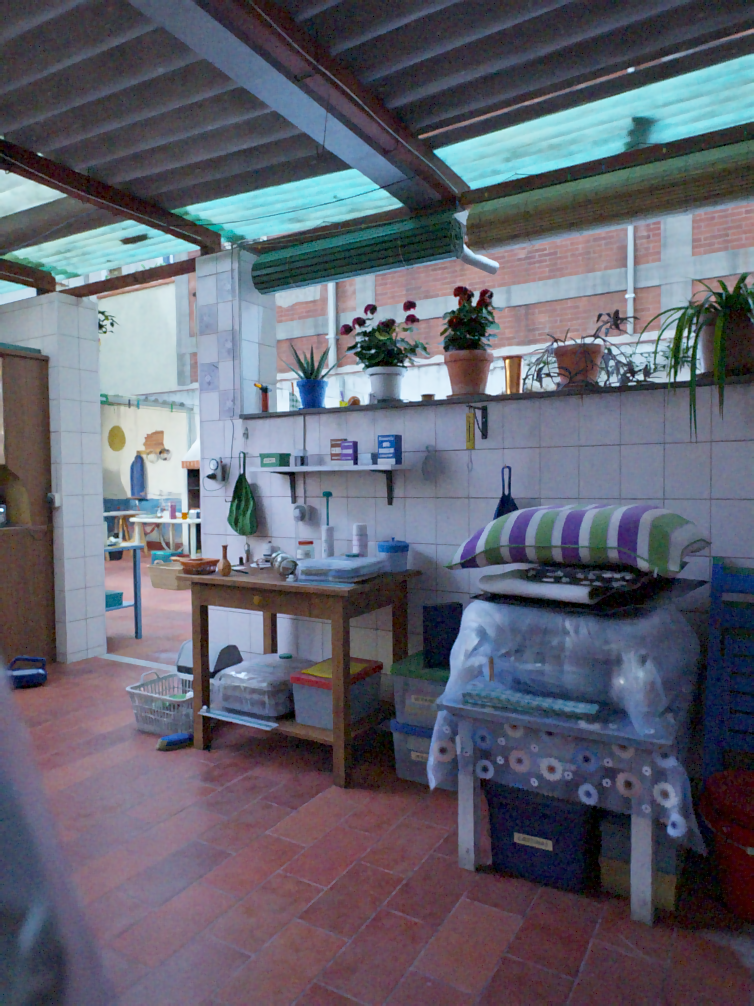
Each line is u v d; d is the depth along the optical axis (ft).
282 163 9.796
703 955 5.360
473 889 6.251
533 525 6.272
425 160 8.639
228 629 11.760
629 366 8.140
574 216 8.537
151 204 11.104
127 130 8.938
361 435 10.219
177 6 5.714
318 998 4.960
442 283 27.967
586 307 25.045
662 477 8.082
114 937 5.649
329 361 30.511
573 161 9.397
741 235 22.405
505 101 8.072
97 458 14.717
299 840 7.132
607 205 8.310
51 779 8.658
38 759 9.287
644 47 6.899
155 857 6.842
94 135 9.178
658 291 23.767
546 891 6.209
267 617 10.817
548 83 7.478
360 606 8.602
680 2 6.252
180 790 8.310
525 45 6.870
